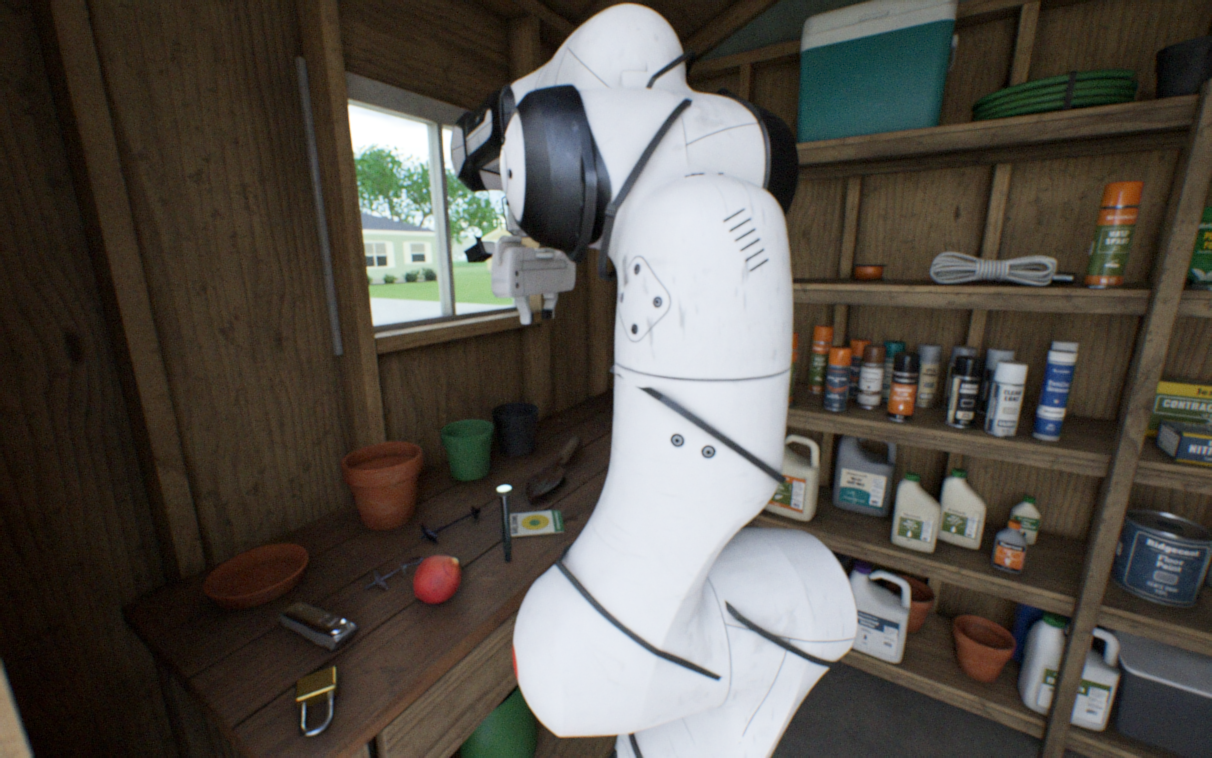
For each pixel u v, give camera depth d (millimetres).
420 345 1219
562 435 1516
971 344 1610
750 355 266
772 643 321
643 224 279
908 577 1810
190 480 923
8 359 718
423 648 695
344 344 1117
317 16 945
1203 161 1022
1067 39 1422
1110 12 1368
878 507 1708
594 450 1395
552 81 416
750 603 325
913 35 1282
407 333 1183
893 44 1307
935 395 1767
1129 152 1336
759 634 315
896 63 1313
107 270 743
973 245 1627
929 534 1495
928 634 1726
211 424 941
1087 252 1486
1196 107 1033
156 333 787
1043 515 1667
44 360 748
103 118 709
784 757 1433
